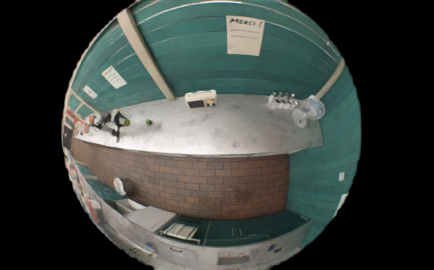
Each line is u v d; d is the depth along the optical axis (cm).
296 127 87.9
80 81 35.9
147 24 29.8
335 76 36.9
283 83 79.0
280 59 55.3
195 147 91.7
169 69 71.8
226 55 61.1
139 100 107.8
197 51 58.1
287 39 36.9
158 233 71.8
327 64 35.0
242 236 78.7
